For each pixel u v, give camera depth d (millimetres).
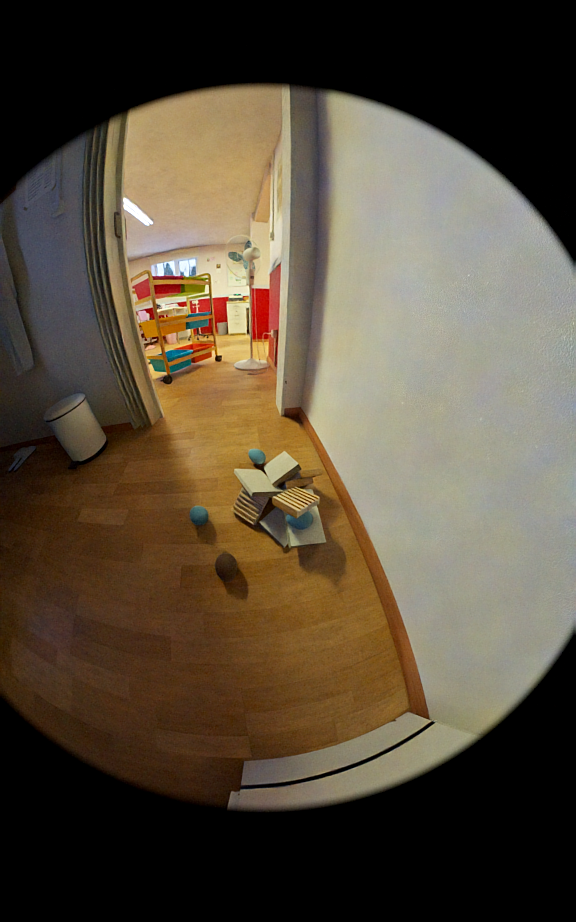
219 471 711
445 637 147
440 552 224
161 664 230
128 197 624
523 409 94
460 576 169
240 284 3395
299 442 850
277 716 156
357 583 396
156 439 865
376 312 337
